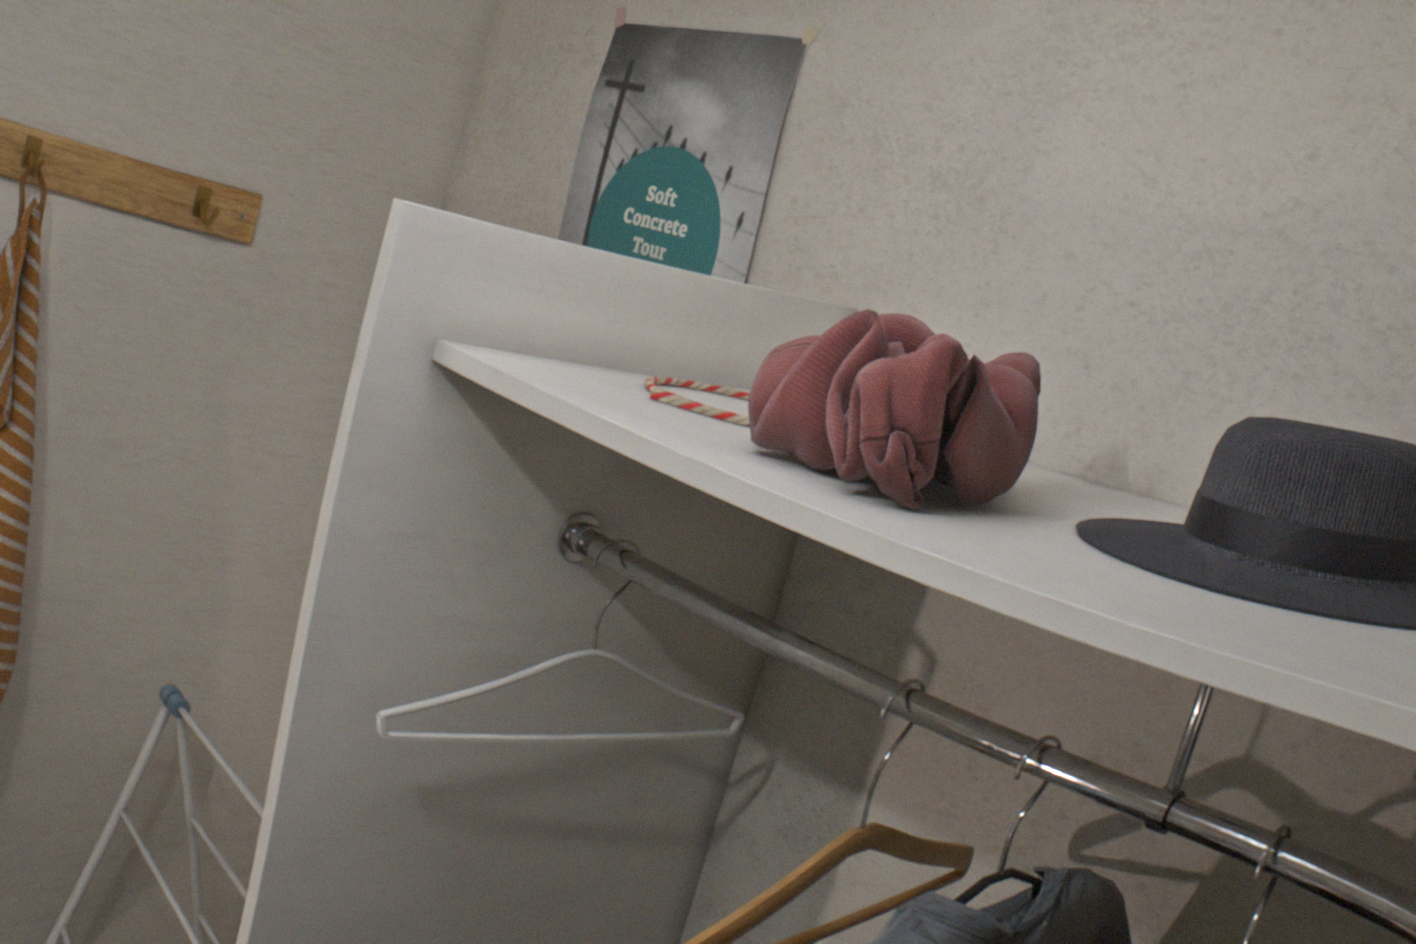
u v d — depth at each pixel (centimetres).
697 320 122.9
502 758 108.3
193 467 168.5
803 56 155.2
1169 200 118.0
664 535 121.3
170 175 165.0
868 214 141.8
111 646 157.8
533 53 191.9
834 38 152.7
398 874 100.1
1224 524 77.1
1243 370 107.7
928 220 136.2
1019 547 74.1
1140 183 120.7
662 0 175.5
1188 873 93.4
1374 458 73.8
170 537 165.4
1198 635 57.5
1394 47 106.7
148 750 149.3
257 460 175.7
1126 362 115.8
